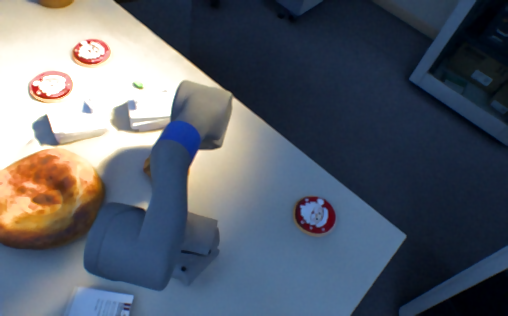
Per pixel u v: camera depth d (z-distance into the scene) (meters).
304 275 0.821
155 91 0.969
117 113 0.968
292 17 2.444
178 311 0.743
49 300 0.717
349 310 0.796
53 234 0.740
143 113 0.922
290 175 0.951
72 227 0.754
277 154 0.979
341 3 2.687
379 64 2.401
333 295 0.808
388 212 1.830
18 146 0.875
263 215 0.881
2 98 0.937
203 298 0.763
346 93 2.216
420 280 1.670
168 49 1.117
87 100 0.915
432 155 2.067
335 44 2.437
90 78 1.014
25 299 0.712
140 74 1.049
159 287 0.353
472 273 1.171
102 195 0.815
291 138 1.976
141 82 1.018
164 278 0.348
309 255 0.847
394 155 2.025
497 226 1.887
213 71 2.141
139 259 0.342
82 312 0.704
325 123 2.067
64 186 0.804
